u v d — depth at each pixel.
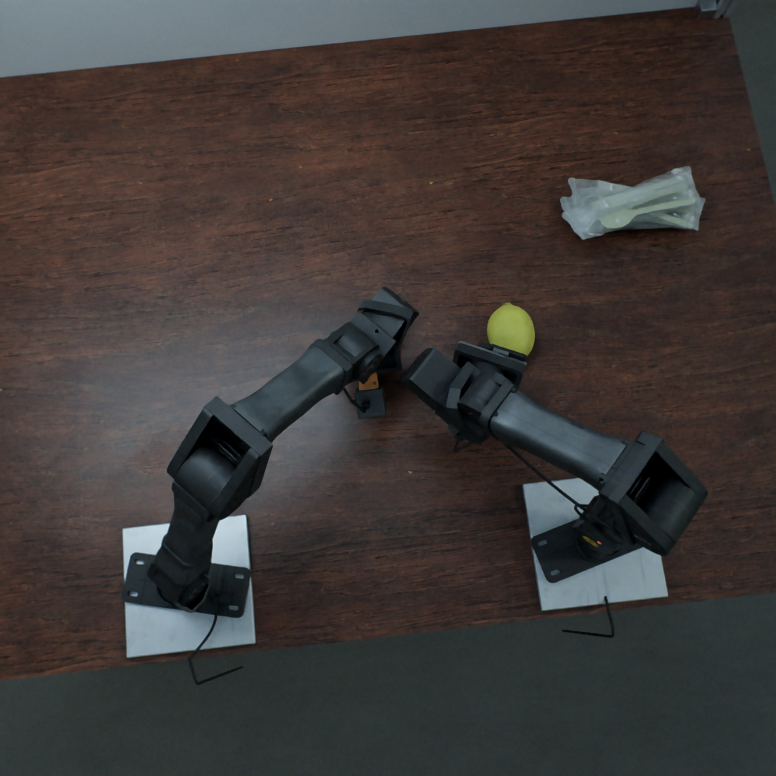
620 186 1.468
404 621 1.329
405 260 1.478
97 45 1.520
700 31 1.585
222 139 1.540
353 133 1.540
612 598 1.323
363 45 1.585
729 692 2.107
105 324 1.455
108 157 1.533
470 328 1.446
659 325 1.444
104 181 1.522
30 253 1.489
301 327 1.450
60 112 1.557
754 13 2.585
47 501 1.382
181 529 1.094
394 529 1.365
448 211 1.500
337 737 2.091
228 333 1.449
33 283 1.475
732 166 1.516
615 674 2.121
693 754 2.073
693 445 1.393
